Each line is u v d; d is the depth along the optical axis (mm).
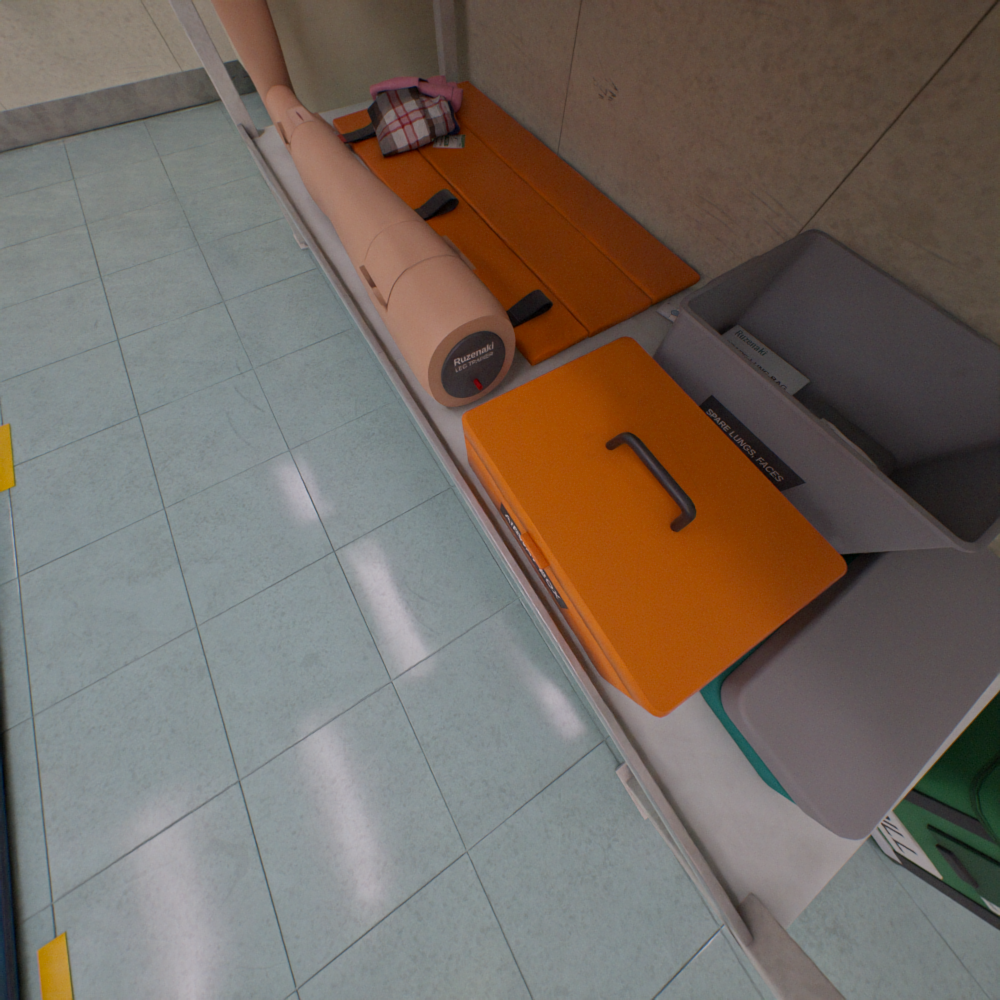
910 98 312
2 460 650
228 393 717
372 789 476
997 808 304
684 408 324
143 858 445
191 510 621
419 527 617
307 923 426
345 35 696
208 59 583
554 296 522
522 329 489
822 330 412
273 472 652
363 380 736
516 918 431
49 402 702
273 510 624
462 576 586
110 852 447
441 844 456
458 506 633
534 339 482
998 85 275
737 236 486
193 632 547
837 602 314
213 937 420
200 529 609
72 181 979
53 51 942
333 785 477
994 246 313
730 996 409
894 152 335
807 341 430
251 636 546
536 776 485
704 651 246
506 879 444
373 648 542
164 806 465
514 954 420
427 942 421
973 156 300
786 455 321
